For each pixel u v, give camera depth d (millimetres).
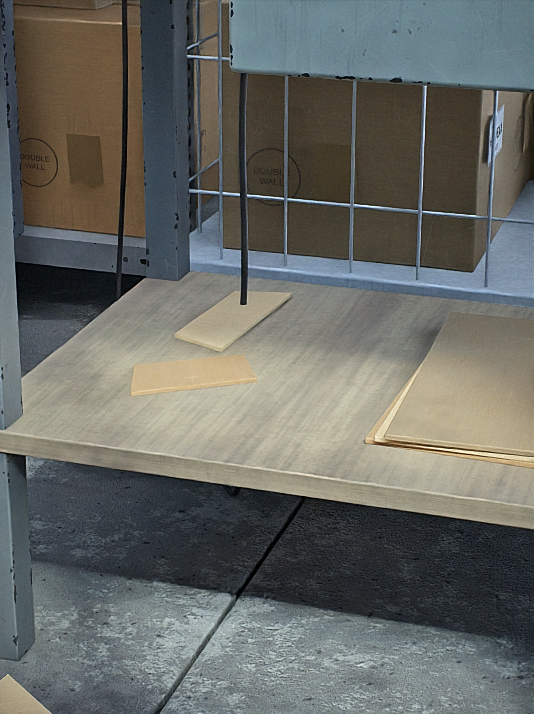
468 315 1593
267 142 1854
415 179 1818
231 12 1231
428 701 1401
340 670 1445
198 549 1650
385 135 1810
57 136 2189
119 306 1659
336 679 1432
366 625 1516
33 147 2206
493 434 1335
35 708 1382
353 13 1202
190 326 1593
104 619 1524
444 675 1438
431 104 1784
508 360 1485
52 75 2162
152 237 1722
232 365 1501
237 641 1489
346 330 1597
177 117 1673
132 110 2143
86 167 2187
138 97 2134
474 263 1834
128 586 1581
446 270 1845
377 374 1493
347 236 1866
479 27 1178
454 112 1780
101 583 1586
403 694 1411
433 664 1455
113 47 2122
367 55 1210
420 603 1553
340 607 1546
